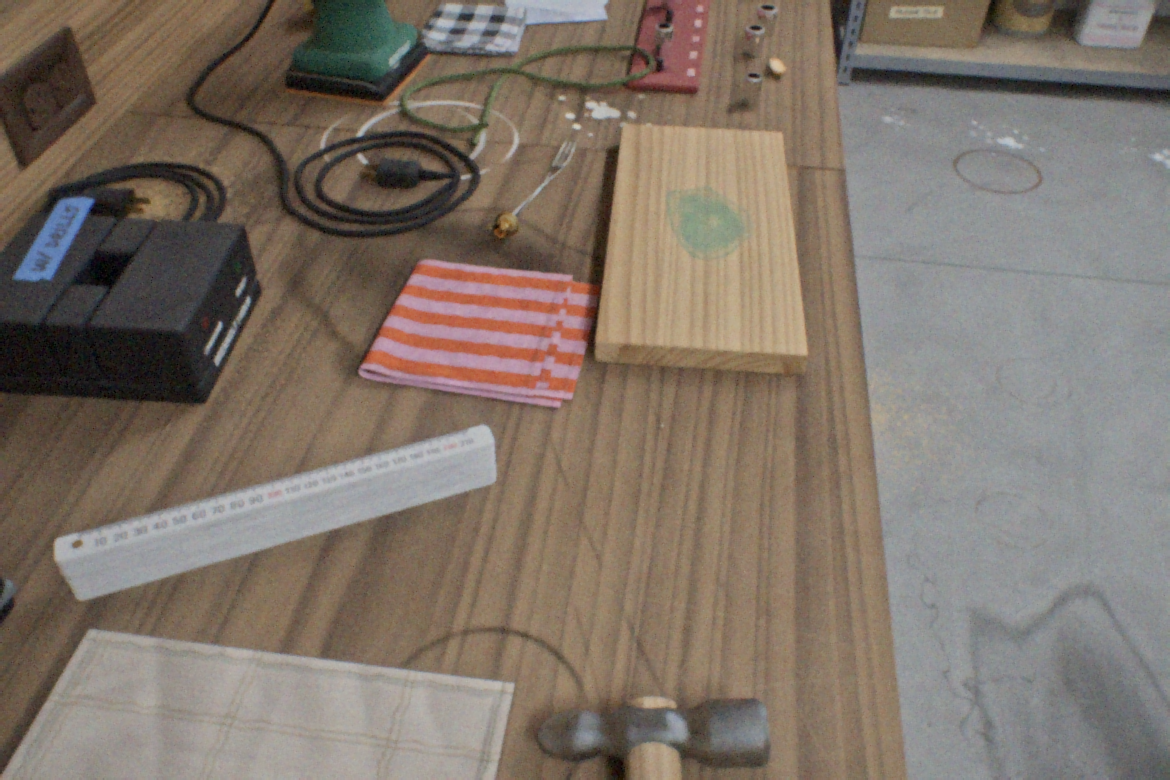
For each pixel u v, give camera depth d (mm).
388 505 562
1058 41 2962
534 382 640
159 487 579
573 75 981
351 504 550
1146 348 2071
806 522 564
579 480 586
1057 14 3111
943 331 2108
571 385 641
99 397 631
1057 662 1520
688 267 712
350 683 484
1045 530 1711
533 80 972
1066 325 2126
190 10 1009
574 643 504
